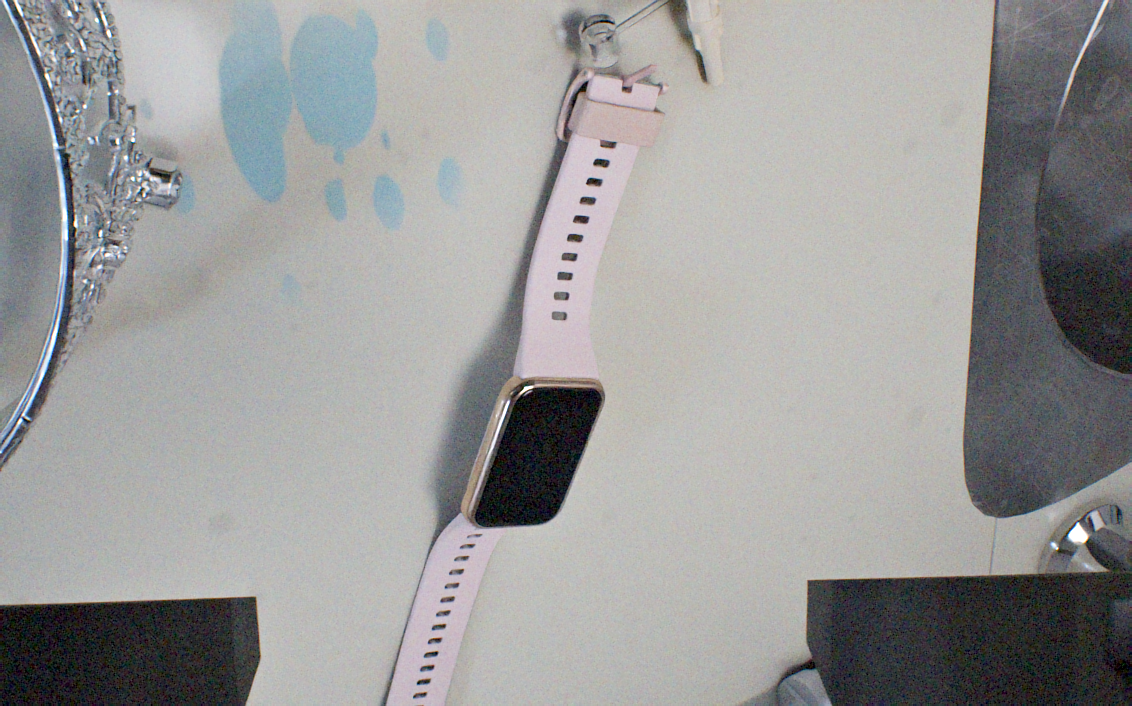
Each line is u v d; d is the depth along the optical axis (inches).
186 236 9.82
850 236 13.65
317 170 10.09
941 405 16.20
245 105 9.47
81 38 7.27
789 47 11.85
